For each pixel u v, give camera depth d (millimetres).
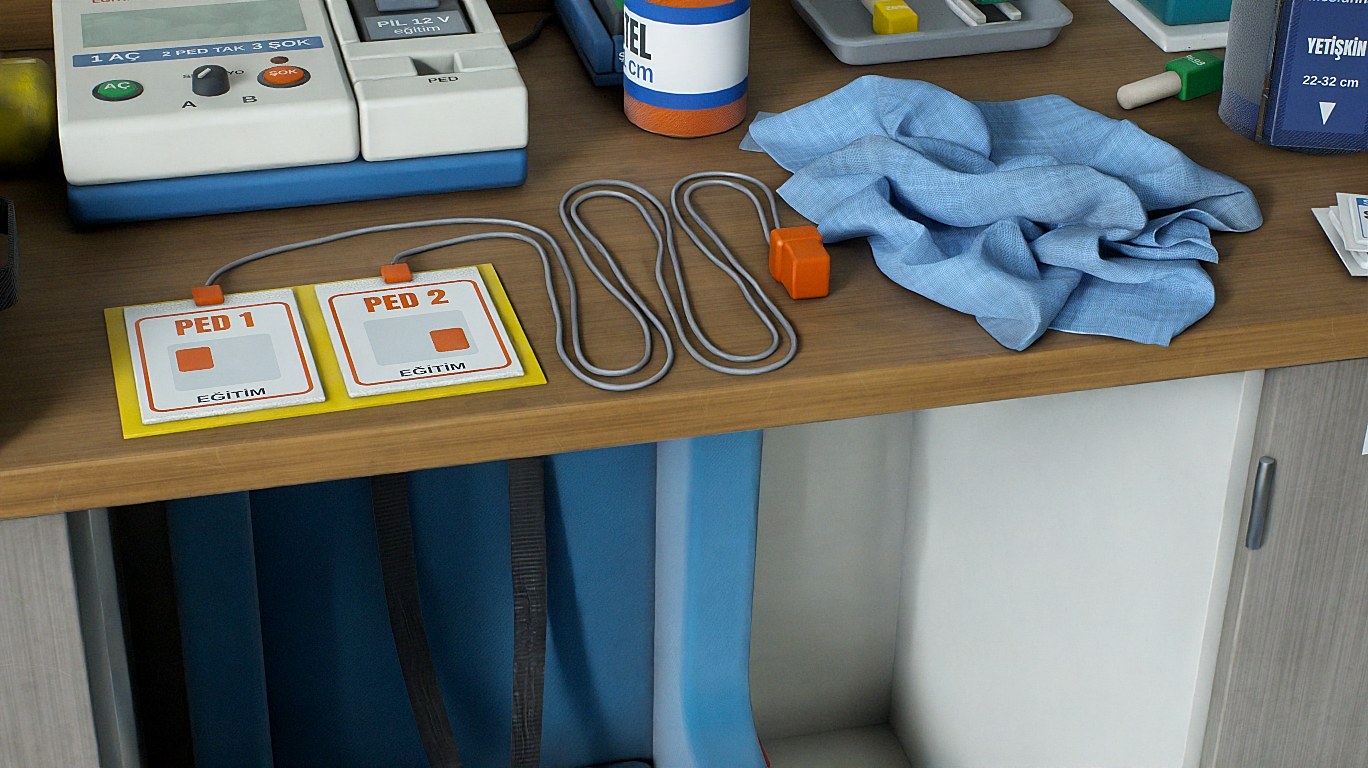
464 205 1392
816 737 2066
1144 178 1361
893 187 1379
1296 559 1386
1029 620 1713
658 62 1454
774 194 1411
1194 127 1506
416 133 1367
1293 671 1432
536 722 1710
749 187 1419
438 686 1695
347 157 1364
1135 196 1318
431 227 1366
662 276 1318
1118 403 1510
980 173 1416
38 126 1384
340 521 1673
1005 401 1711
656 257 1338
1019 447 1694
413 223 1364
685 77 1454
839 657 2035
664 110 1469
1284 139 1465
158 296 1288
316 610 1706
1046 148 1469
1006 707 1782
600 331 1262
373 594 1711
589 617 1770
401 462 1187
